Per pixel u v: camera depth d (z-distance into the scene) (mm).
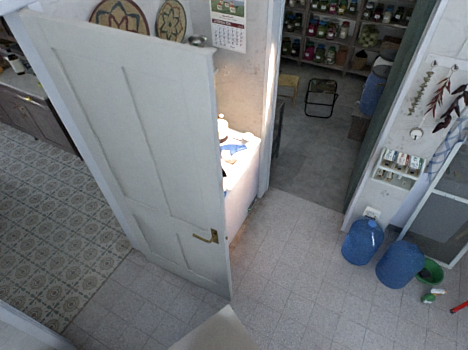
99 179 2078
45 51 1268
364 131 3672
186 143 1302
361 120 3591
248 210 2986
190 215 1763
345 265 2711
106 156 1715
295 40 4824
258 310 2460
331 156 3632
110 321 2412
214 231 1726
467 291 2549
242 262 2738
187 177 1489
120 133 1481
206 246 1972
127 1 1596
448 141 1901
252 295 2541
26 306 2494
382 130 2171
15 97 3204
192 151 1323
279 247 2835
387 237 2897
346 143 3783
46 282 2628
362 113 3598
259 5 1850
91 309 2474
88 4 1433
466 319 2402
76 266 2724
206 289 2568
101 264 2736
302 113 4198
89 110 1460
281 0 1895
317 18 4543
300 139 3840
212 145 1212
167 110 1207
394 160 2003
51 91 1563
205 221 1732
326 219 3038
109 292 2566
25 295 2554
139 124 1334
